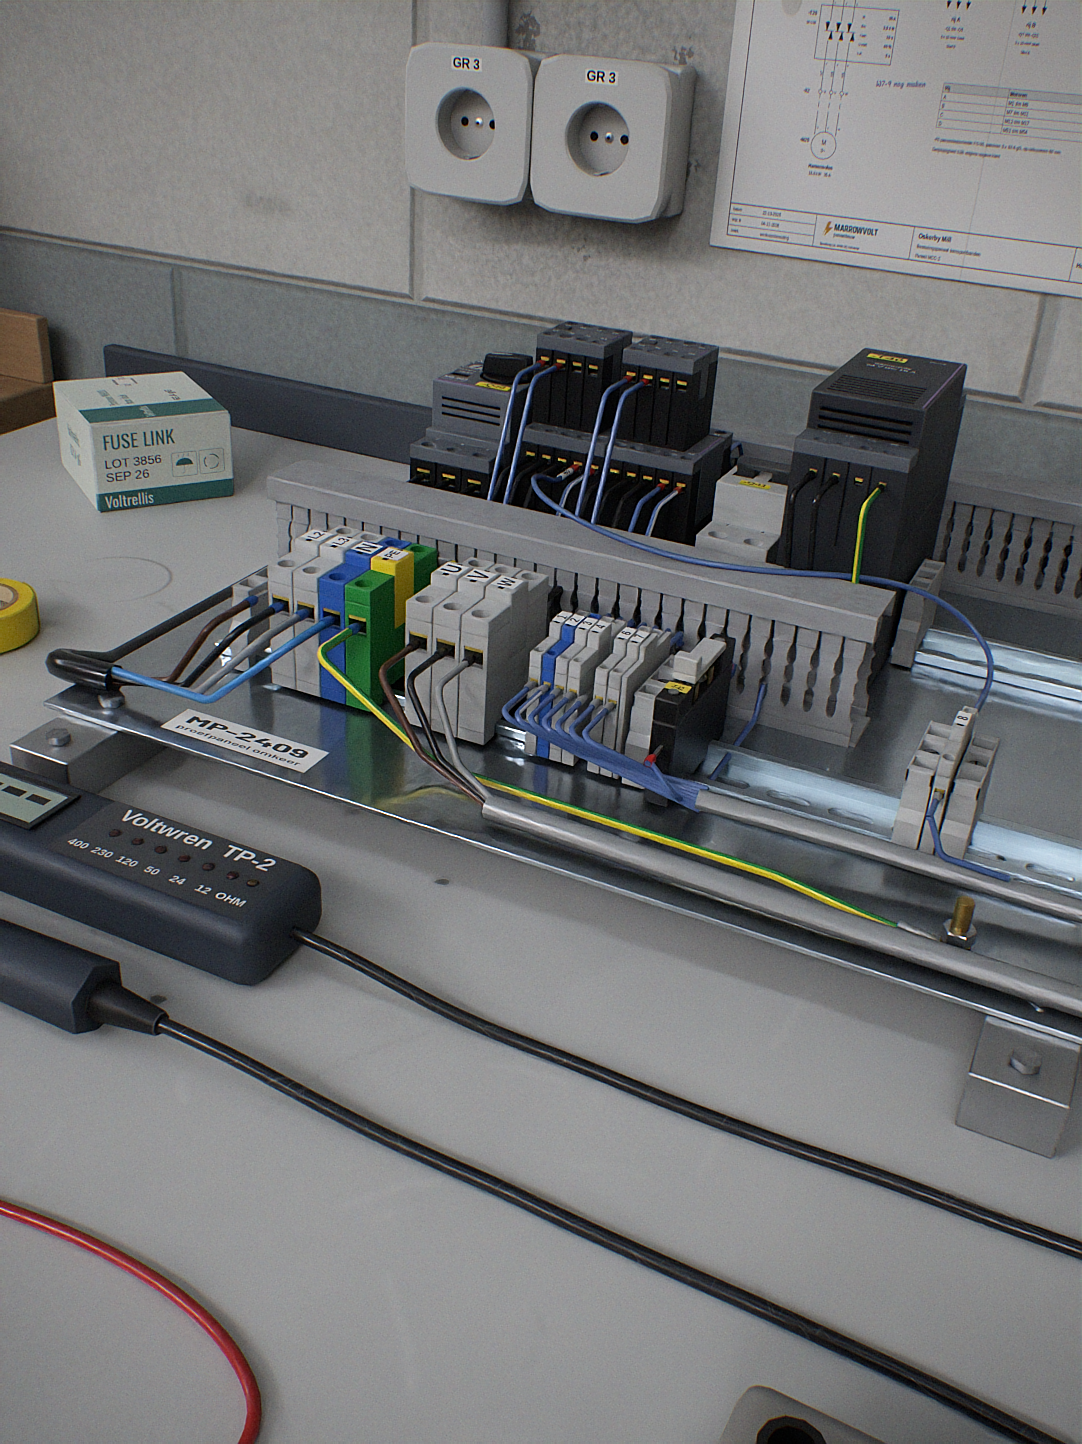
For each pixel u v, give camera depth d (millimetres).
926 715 610
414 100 815
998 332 771
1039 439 785
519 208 863
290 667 588
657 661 551
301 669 586
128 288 1020
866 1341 356
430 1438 326
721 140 790
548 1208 382
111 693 576
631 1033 453
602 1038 451
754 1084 436
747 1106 427
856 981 484
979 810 512
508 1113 419
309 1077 427
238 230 959
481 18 823
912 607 639
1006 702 626
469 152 832
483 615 544
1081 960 462
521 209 863
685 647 594
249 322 986
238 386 973
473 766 549
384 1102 420
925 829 493
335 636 549
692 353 649
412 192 890
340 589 558
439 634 546
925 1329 360
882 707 614
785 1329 358
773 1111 426
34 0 953
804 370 828
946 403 617
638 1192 395
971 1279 375
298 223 936
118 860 475
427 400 949
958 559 727
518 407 687
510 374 697
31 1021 442
